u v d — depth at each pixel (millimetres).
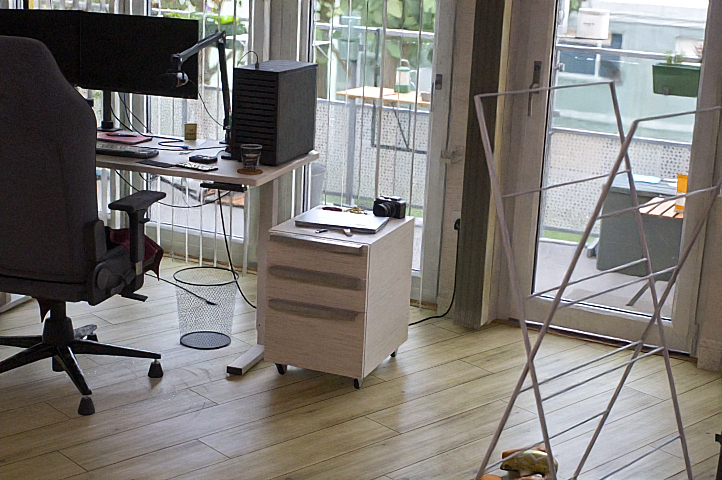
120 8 5944
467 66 5060
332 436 4023
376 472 3771
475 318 5113
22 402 4178
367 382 4518
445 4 5136
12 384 4333
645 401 4461
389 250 4439
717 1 4610
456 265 5226
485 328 5204
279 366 4533
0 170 3886
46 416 4071
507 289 5293
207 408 4204
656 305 3266
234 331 5012
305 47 5511
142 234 4197
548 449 2842
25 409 4120
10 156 3854
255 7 5580
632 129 2554
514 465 3706
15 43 3745
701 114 4726
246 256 5710
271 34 5591
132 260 4189
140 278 4237
